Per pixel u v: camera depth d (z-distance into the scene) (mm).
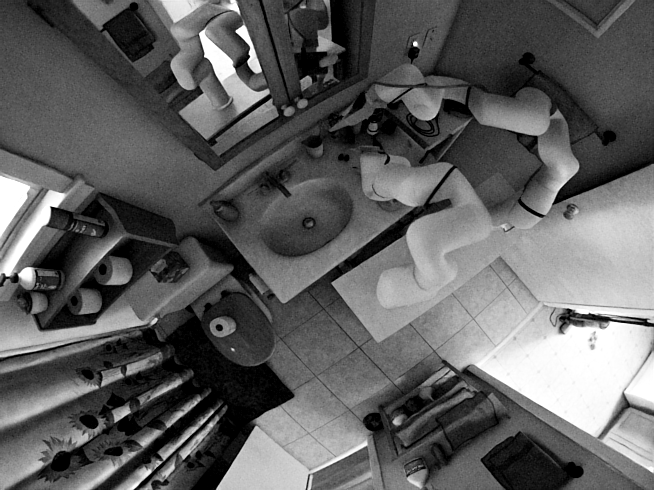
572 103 642
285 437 1694
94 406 895
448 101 1128
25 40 184
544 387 1630
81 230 518
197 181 881
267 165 1067
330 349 1781
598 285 1043
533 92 432
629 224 686
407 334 1770
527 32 606
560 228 1079
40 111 296
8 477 344
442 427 1050
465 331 1748
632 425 1240
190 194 917
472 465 870
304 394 1741
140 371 1351
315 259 1047
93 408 875
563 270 1254
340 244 1051
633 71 405
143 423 1074
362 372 1747
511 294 1764
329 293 1836
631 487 316
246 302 1421
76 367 968
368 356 1762
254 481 1167
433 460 1016
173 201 878
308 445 1677
